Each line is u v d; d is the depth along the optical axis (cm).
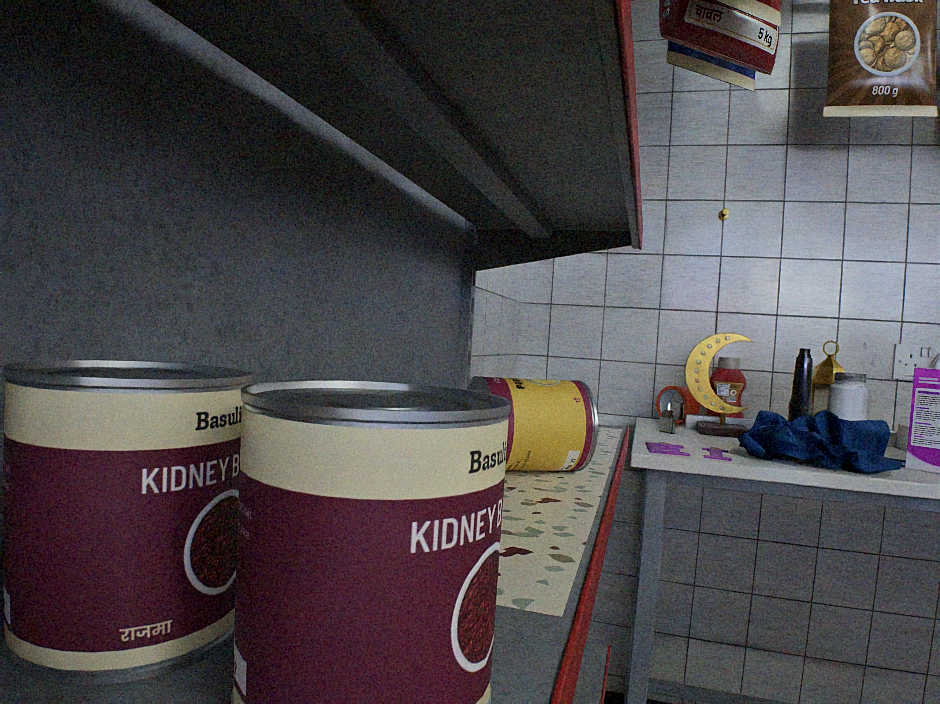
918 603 143.6
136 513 21.9
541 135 58.6
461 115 54.6
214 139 46.5
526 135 58.9
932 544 142.6
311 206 60.7
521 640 27.6
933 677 142.4
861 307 147.2
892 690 145.3
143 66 39.2
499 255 110.6
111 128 37.3
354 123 58.4
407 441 17.9
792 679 152.5
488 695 21.8
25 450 21.5
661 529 108.3
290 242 57.6
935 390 102.1
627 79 37.3
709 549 158.7
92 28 35.2
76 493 21.2
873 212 146.0
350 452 17.6
